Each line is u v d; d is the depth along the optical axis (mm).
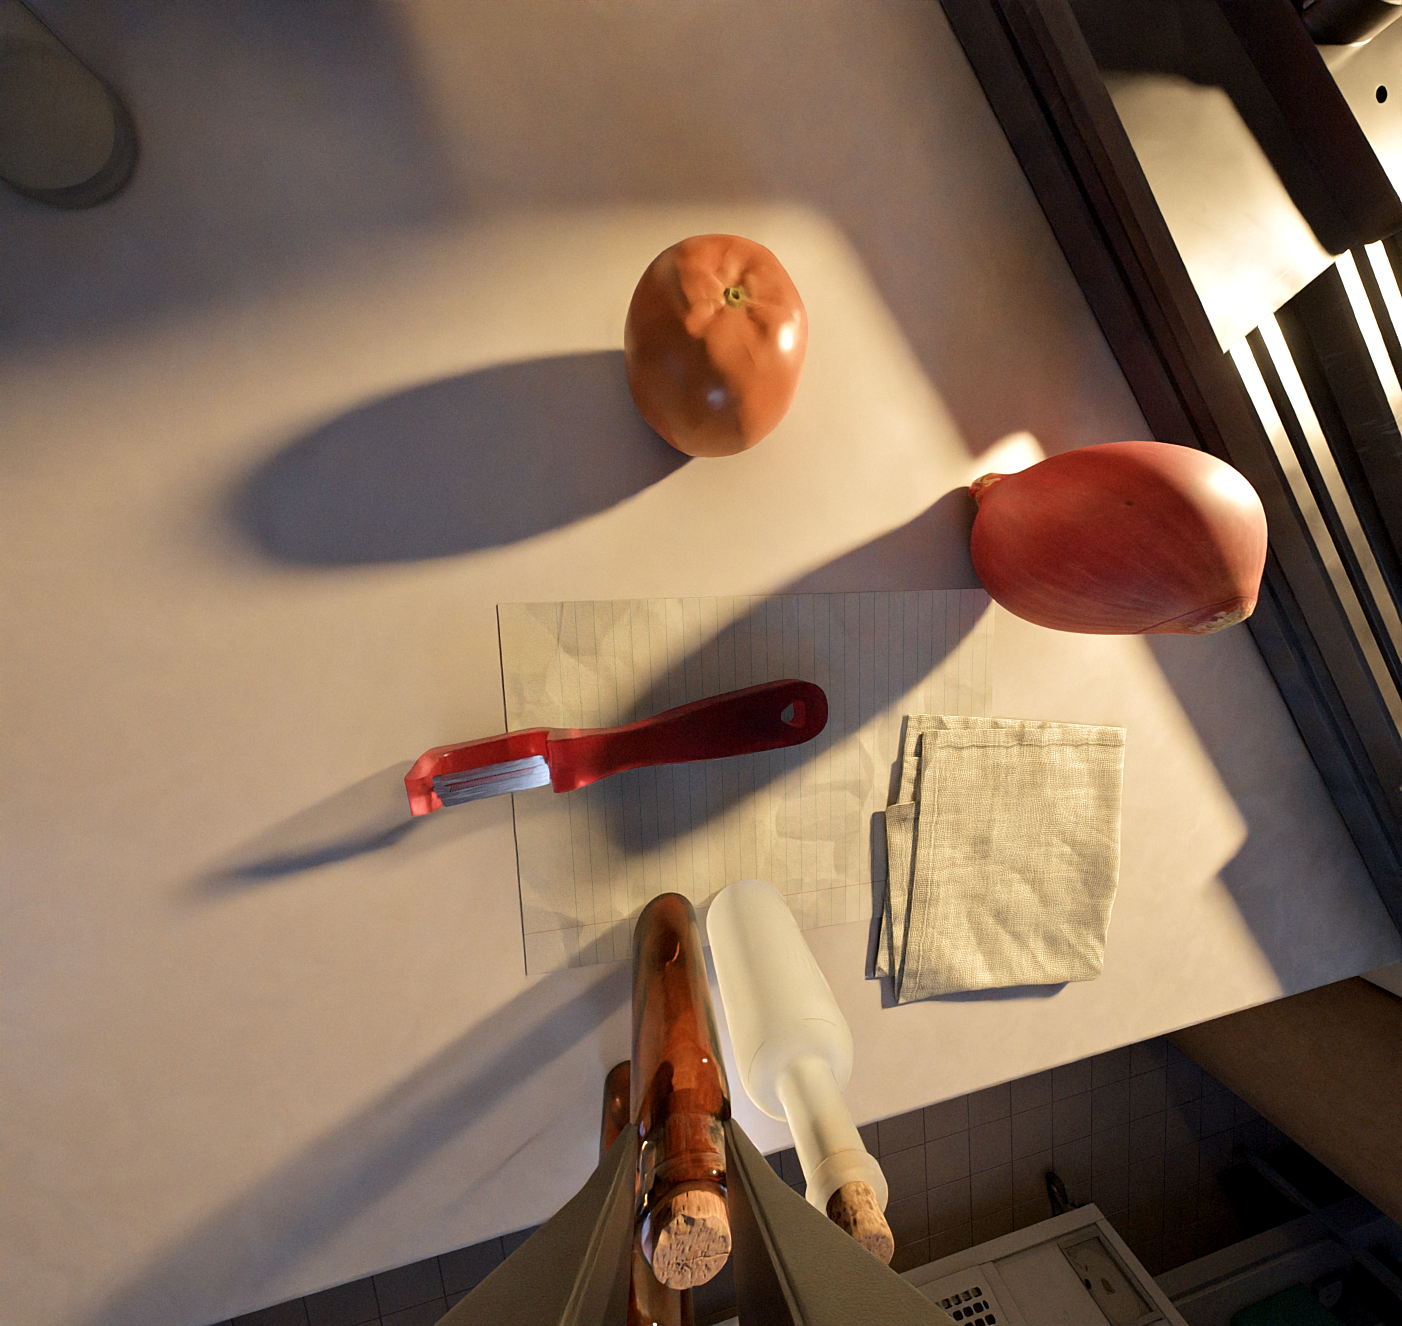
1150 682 197
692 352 103
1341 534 169
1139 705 197
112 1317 148
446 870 153
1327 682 194
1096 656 191
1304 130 139
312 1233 156
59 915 135
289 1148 152
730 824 169
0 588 125
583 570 151
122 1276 147
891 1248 81
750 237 151
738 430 120
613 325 146
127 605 130
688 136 145
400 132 131
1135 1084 1459
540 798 156
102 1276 146
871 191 156
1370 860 226
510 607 148
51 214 120
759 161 149
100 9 117
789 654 166
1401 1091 890
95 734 132
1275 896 222
